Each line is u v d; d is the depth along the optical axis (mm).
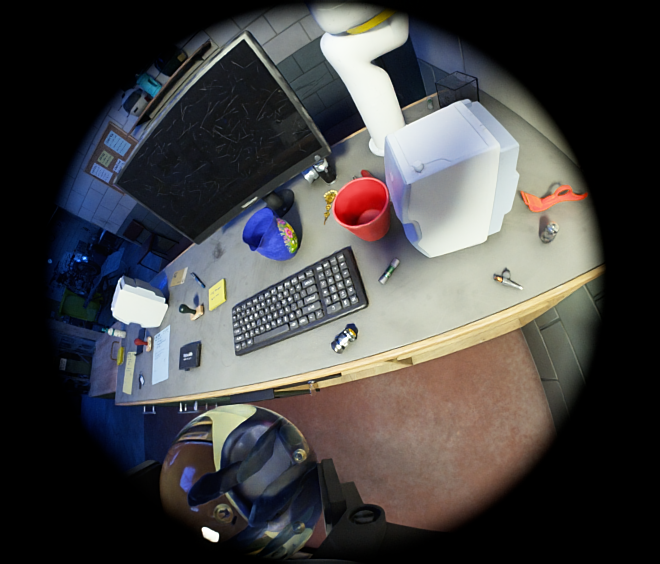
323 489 63
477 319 322
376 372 1139
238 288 641
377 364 799
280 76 326
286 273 563
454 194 250
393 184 289
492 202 260
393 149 263
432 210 278
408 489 915
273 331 494
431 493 856
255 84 330
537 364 814
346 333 400
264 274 603
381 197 424
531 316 730
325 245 531
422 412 1043
